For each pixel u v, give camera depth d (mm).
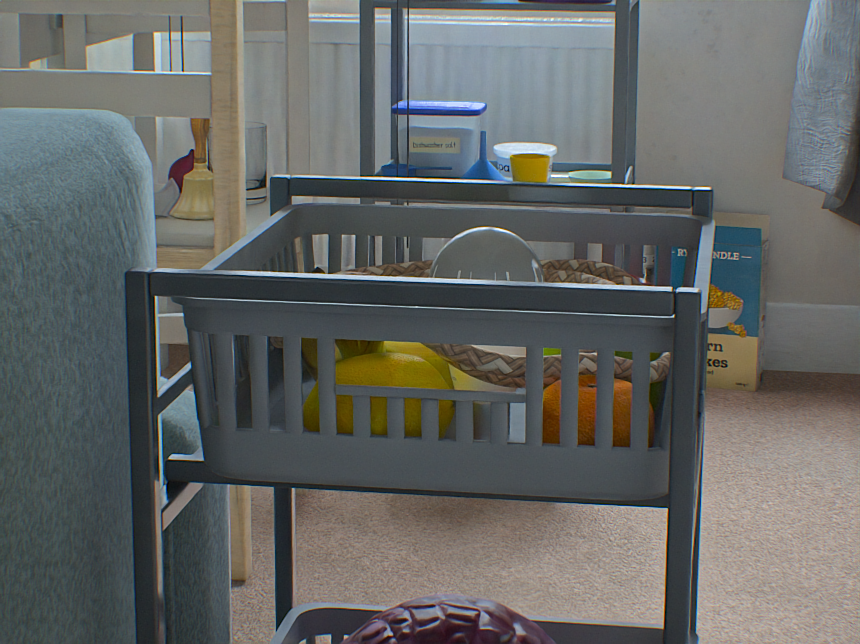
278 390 1119
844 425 3277
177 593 1159
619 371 986
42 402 893
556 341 920
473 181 1194
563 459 938
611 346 917
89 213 959
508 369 968
